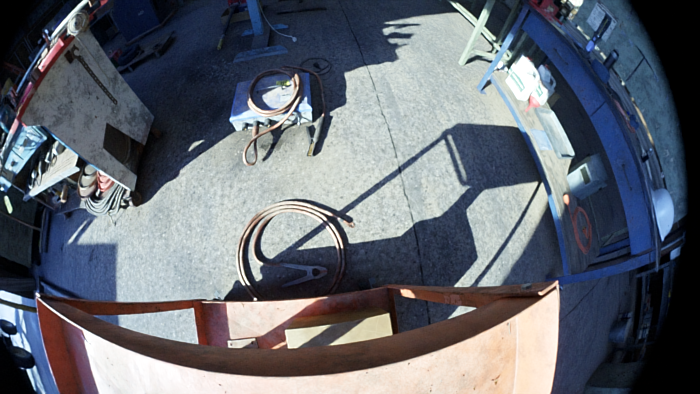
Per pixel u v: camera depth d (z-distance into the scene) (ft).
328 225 3.245
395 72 4.509
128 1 4.032
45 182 1.530
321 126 3.788
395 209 3.388
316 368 0.411
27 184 1.485
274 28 5.172
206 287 2.918
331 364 0.428
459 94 4.368
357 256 3.141
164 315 2.691
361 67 4.531
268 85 3.709
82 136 1.705
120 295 2.701
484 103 4.331
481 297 0.854
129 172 2.904
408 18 5.700
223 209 3.354
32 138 0.786
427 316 2.819
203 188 3.476
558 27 1.678
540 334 0.433
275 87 3.685
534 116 3.401
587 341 2.068
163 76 4.694
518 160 3.796
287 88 3.671
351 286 2.993
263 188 3.484
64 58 0.904
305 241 3.208
